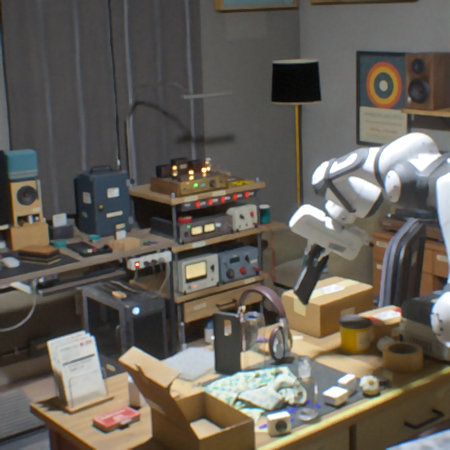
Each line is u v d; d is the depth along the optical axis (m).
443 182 1.812
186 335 4.854
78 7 4.525
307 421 2.101
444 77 4.601
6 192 4.140
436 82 4.556
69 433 2.102
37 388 4.477
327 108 5.441
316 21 5.404
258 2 5.216
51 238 4.381
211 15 5.086
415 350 2.417
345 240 2.430
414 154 1.955
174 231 4.435
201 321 4.847
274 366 2.431
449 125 4.754
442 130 4.795
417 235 3.226
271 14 5.366
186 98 4.293
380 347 2.491
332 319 2.654
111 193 4.421
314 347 2.564
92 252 4.074
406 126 4.974
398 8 4.904
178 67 4.899
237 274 4.721
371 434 2.207
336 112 5.387
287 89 5.204
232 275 4.674
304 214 2.392
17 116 4.387
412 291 3.298
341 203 2.262
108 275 4.127
